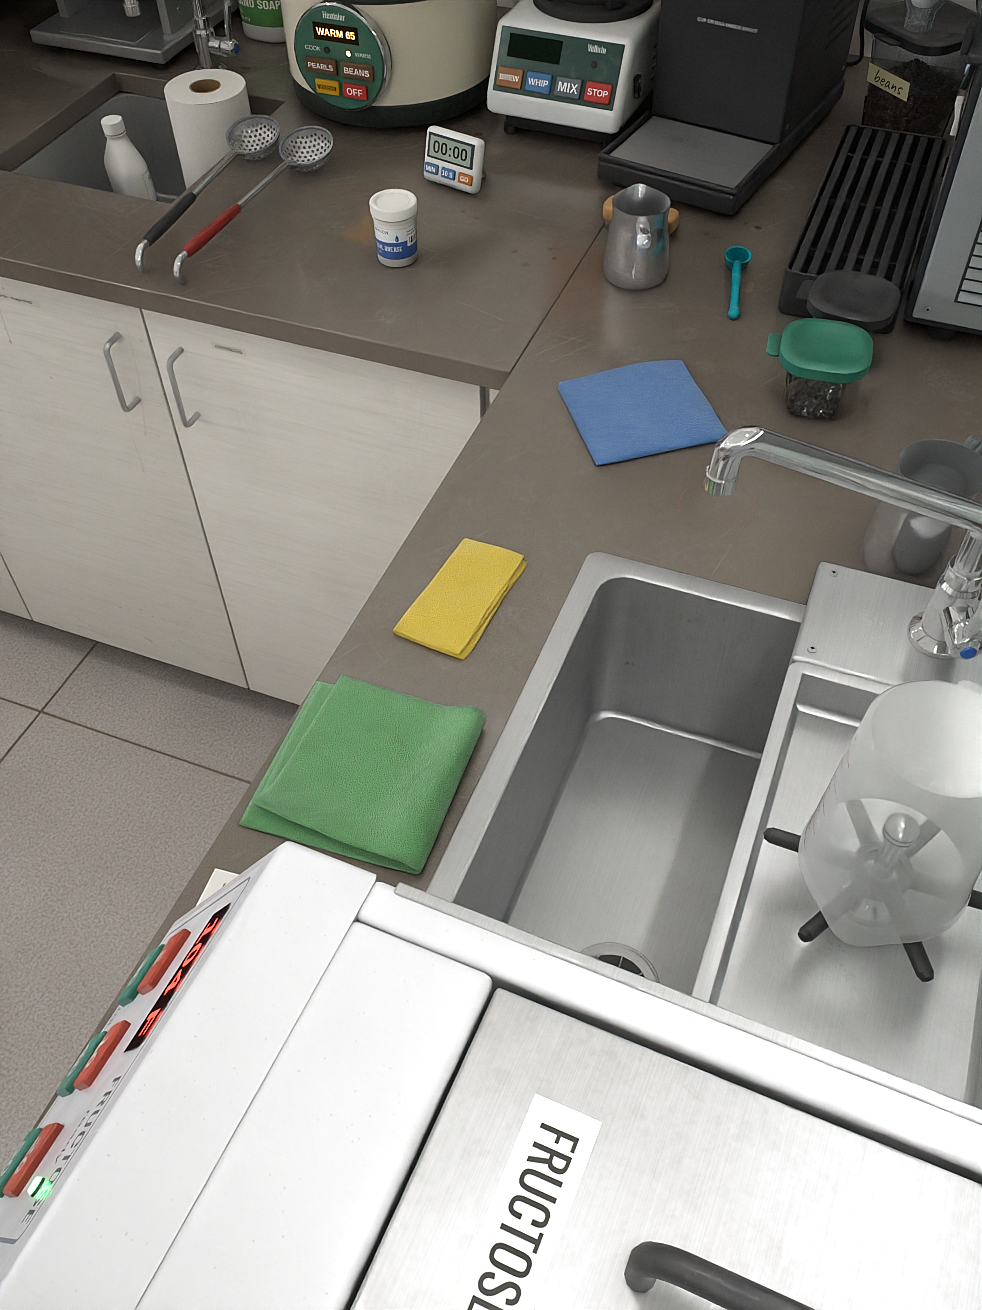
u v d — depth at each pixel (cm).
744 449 77.9
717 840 109.8
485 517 110.3
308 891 39.9
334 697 95.0
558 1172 33.6
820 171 153.0
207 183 147.4
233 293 136.3
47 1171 37.4
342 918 39.2
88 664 218.7
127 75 176.6
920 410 119.8
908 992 77.8
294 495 157.6
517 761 91.6
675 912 104.9
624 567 105.4
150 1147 34.4
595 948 102.6
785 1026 76.4
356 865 85.8
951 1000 77.4
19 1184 39.2
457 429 137.3
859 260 130.3
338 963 38.1
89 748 205.8
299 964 38.1
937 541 98.0
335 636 178.8
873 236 131.7
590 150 157.9
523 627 101.0
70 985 176.6
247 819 88.2
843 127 161.0
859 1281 31.7
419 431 139.9
